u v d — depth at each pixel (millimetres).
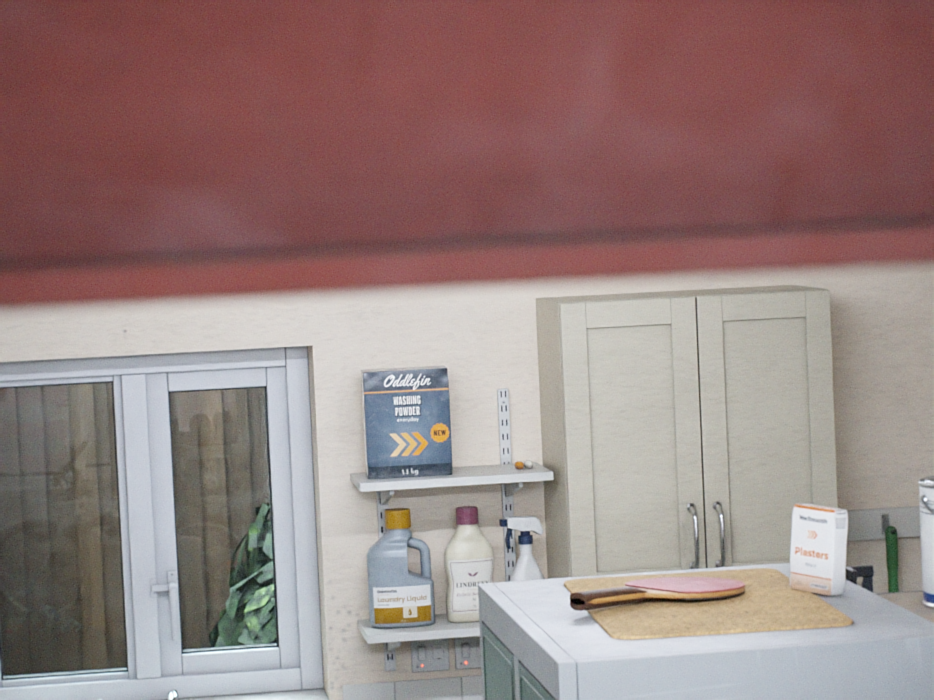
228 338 5838
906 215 583
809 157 579
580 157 572
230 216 562
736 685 2871
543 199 571
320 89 563
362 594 5910
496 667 3302
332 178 564
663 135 574
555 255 508
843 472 6055
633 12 572
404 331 5893
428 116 567
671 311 5659
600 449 5661
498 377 5929
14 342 5772
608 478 5667
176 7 558
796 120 578
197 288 498
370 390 5727
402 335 5893
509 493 5873
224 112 560
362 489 5669
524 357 5935
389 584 5754
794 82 578
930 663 2901
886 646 2893
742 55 576
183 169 560
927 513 3283
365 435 5744
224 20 559
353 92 564
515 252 506
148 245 559
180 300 498
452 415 5919
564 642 2965
